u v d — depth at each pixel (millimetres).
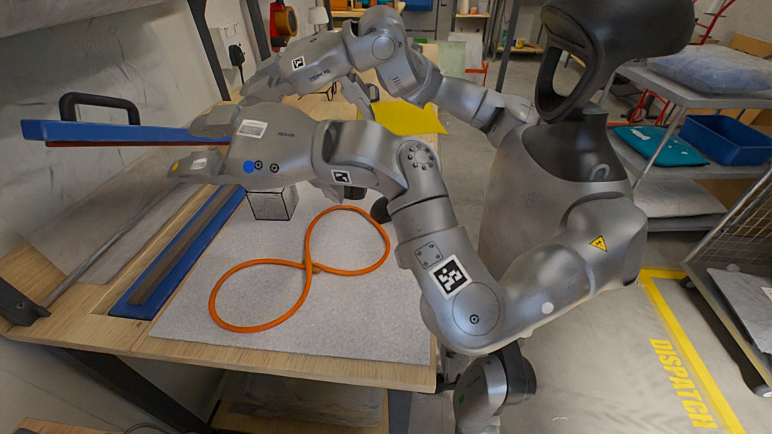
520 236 417
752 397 1199
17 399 522
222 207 730
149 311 521
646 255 1769
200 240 648
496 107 561
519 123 491
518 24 4857
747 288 1287
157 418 785
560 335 1404
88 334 476
